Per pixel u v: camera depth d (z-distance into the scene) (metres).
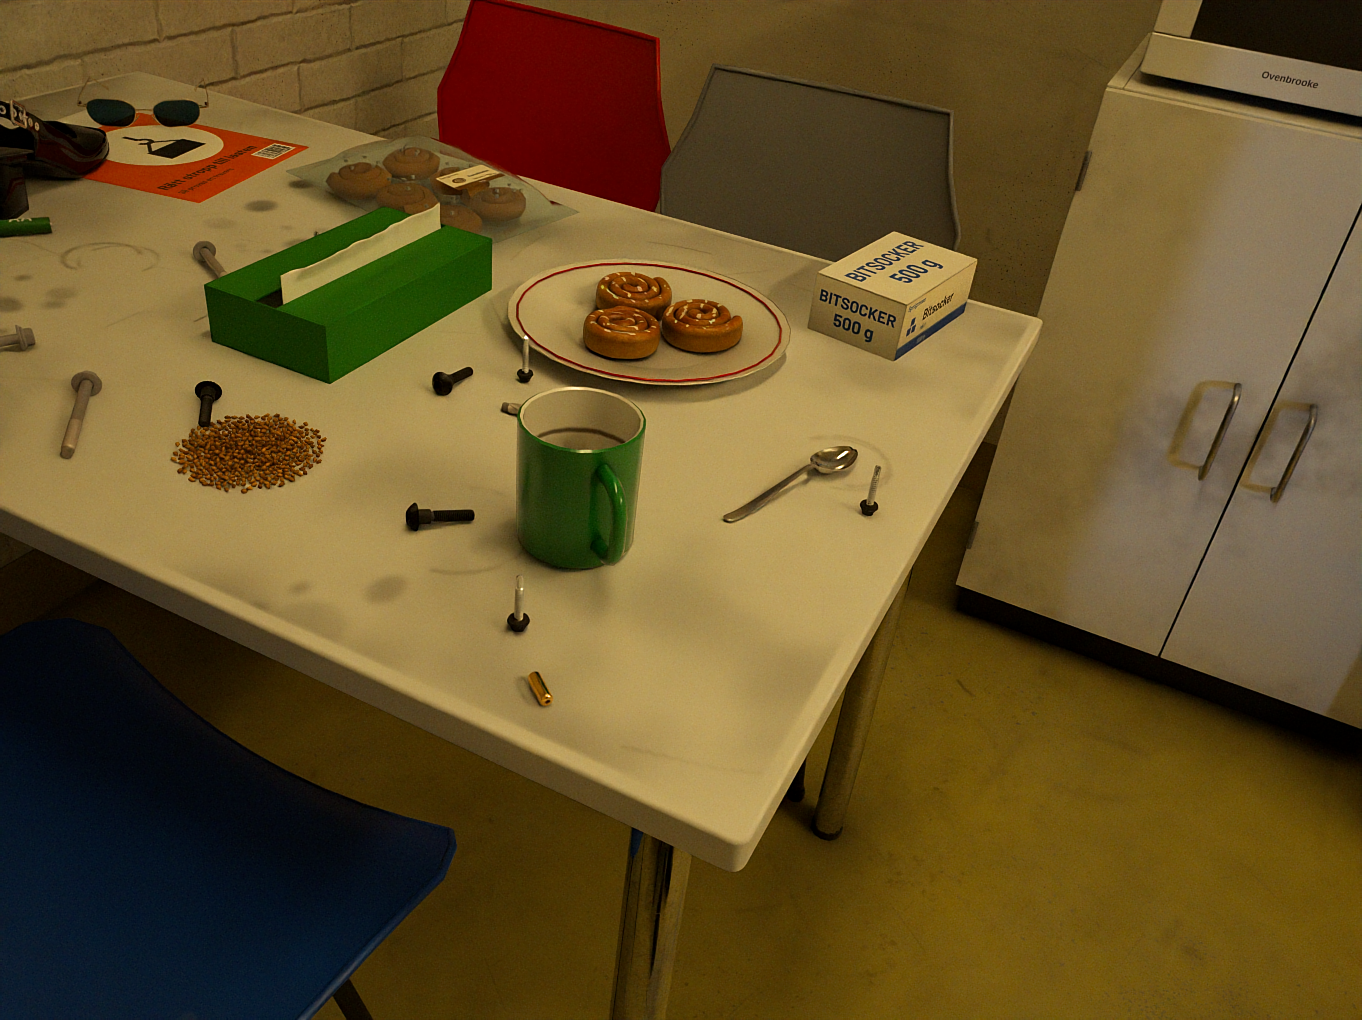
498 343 0.985
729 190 1.622
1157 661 1.816
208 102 1.358
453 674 0.651
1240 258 1.439
